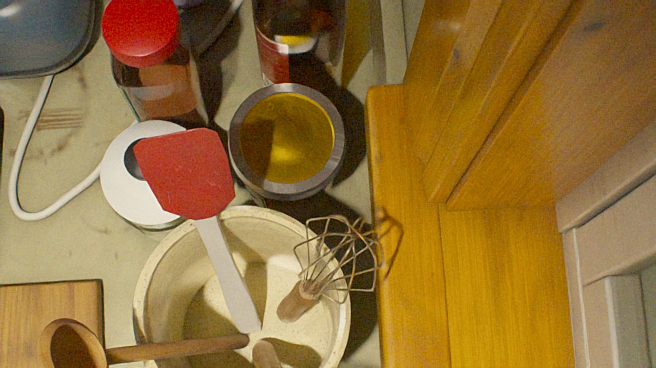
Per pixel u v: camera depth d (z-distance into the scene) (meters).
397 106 0.570
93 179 0.762
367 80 0.798
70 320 0.477
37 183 0.766
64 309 0.720
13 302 0.720
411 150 0.562
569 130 0.397
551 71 0.323
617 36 0.292
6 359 0.708
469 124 0.407
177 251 0.597
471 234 0.549
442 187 0.515
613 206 0.458
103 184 0.664
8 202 0.762
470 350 0.531
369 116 0.571
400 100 0.571
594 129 0.397
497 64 0.341
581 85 0.339
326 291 0.640
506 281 0.543
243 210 0.589
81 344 0.489
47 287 0.724
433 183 0.522
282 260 0.711
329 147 0.656
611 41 0.296
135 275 0.749
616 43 0.298
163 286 0.614
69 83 0.791
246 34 0.806
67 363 0.472
